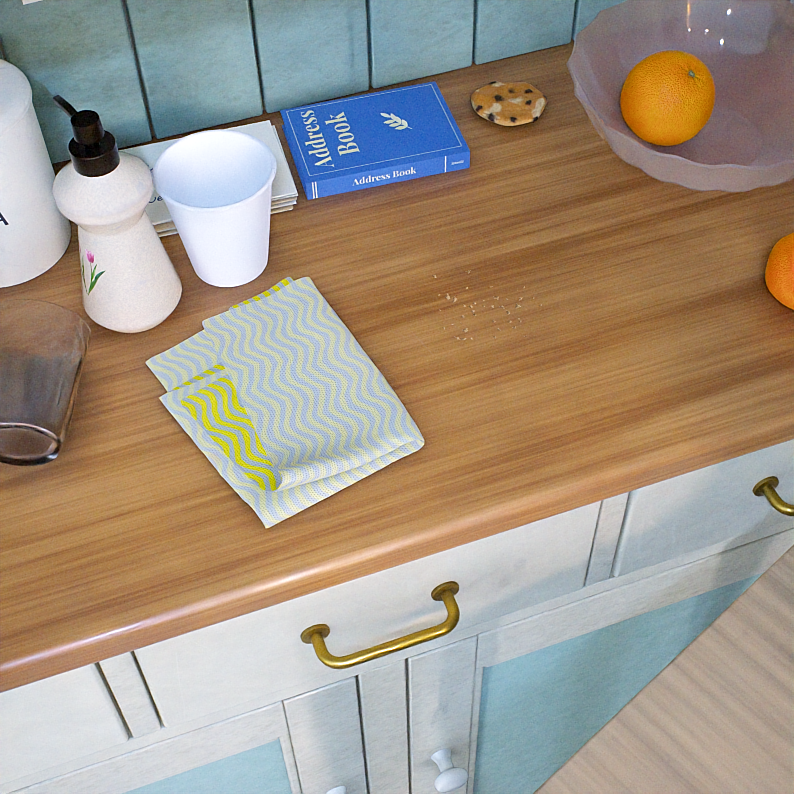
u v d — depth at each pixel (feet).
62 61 3.092
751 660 2.442
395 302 2.961
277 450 2.644
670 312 2.924
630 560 3.097
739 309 2.927
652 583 3.277
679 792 2.272
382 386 2.730
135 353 2.868
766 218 3.131
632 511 2.904
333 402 2.721
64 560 2.504
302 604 2.683
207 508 2.581
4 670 2.357
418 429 2.660
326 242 3.101
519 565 2.905
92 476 2.640
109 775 3.003
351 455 2.583
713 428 2.696
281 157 3.248
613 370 2.810
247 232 2.851
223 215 2.764
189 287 3.006
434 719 3.450
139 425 2.729
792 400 2.744
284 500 2.549
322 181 3.170
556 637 3.323
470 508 2.570
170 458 2.668
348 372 2.765
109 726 2.792
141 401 2.773
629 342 2.864
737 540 3.261
